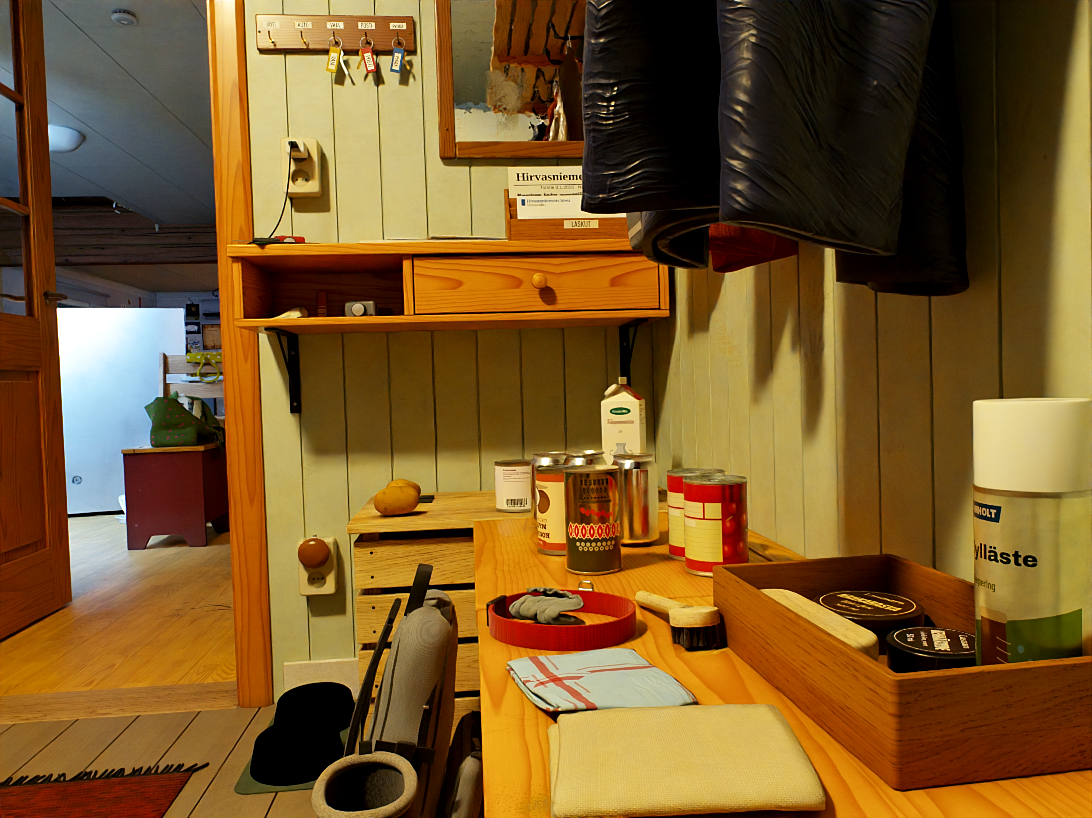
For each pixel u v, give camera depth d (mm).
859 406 864
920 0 534
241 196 1714
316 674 1761
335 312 1748
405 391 1775
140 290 11983
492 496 1671
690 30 616
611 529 953
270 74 1729
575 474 951
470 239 1596
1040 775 449
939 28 641
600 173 613
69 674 1995
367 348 1765
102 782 1418
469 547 1413
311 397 1756
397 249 1520
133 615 2517
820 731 513
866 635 556
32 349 2487
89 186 6820
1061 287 565
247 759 1500
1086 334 543
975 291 660
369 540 1404
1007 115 614
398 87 1756
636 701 545
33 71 2548
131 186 6863
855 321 866
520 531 1249
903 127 541
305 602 1767
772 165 519
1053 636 467
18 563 2373
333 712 1601
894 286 674
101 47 4129
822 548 968
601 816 409
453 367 1784
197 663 2047
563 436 1812
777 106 520
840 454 912
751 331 1185
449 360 1783
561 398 1810
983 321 651
